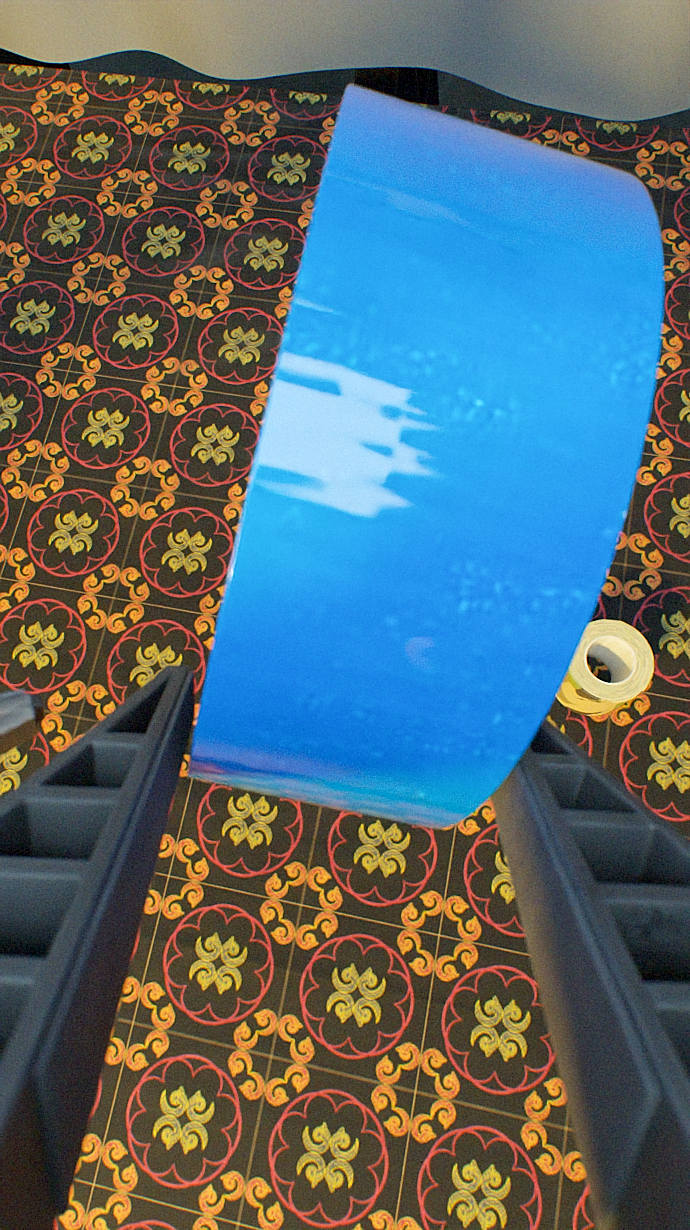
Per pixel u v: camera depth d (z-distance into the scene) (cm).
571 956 8.9
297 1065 45.1
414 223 9.9
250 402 57.6
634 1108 7.1
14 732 12.3
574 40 57.9
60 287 61.7
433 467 9.6
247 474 56.0
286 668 10.6
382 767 11.9
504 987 45.6
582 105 62.4
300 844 48.6
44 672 52.8
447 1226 42.5
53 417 58.4
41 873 8.9
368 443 9.5
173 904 48.1
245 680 10.8
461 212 10.1
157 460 56.8
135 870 10.0
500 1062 44.5
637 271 10.4
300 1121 44.3
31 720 12.3
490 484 9.7
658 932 9.2
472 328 9.7
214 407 57.7
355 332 9.5
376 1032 45.4
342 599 10.1
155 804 11.1
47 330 60.6
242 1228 43.0
